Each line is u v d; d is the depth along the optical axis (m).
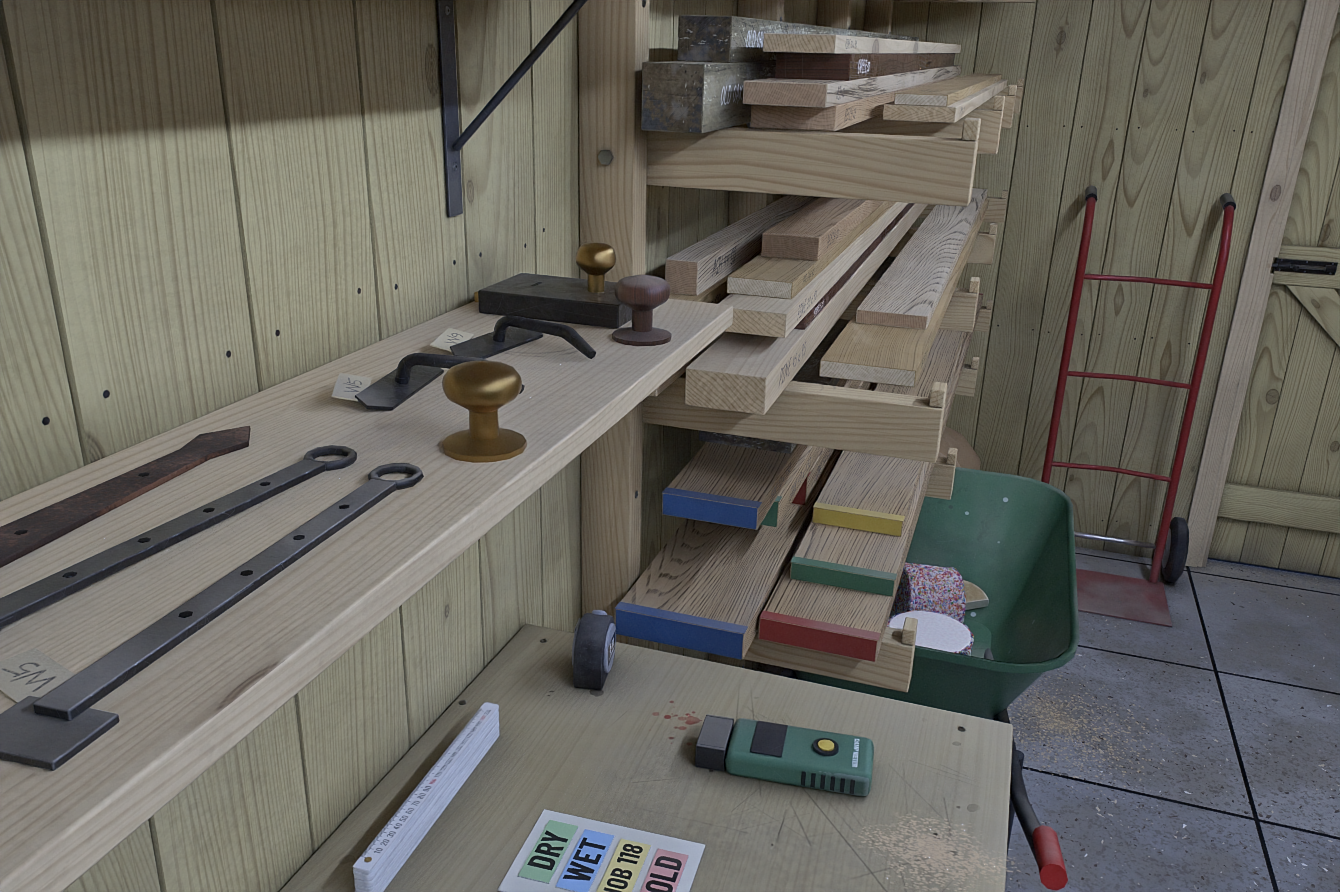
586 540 1.388
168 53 0.635
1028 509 2.427
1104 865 2.102
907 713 1.101
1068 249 3.159
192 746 0.385
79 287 0.597
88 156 0.591
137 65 0.614
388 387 0.744
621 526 1.363
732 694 1.124
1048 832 1.430
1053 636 1.909
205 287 0.688
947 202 1.145
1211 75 2.899
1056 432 3.147
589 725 1.067
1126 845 2.157
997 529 2.429
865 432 1.261
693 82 1.113
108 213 0.609
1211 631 2.967
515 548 1.201
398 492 0.590
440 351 0.856
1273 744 2.489
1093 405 3.285
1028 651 2.007
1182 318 3.122
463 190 0.984
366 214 0.843
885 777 1.004
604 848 0.902
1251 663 2.817
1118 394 3.250
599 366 0.829
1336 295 3.002
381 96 0.841
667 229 1.557
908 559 2.437
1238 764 2.415
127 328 0.633
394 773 0.990
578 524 1.378
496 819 0.936
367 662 0.936
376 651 0.948
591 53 1.172
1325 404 3.122
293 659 0.435
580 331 0.928
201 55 0.659
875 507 1.537
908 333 1.459
